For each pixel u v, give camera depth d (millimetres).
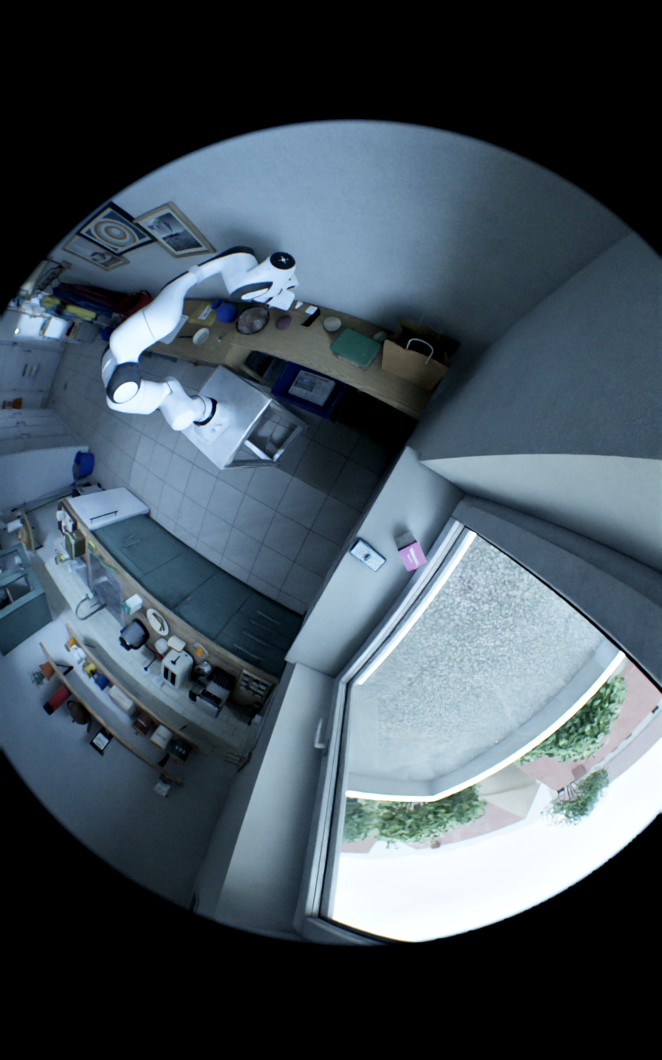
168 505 1954
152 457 1840
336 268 448
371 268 410
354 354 727
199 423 862
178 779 546
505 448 264
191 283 277
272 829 290
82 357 1413
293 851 232
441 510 851
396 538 878
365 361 732
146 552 1504
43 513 1169
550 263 130
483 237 161
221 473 1857
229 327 856
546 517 372
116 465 1874
